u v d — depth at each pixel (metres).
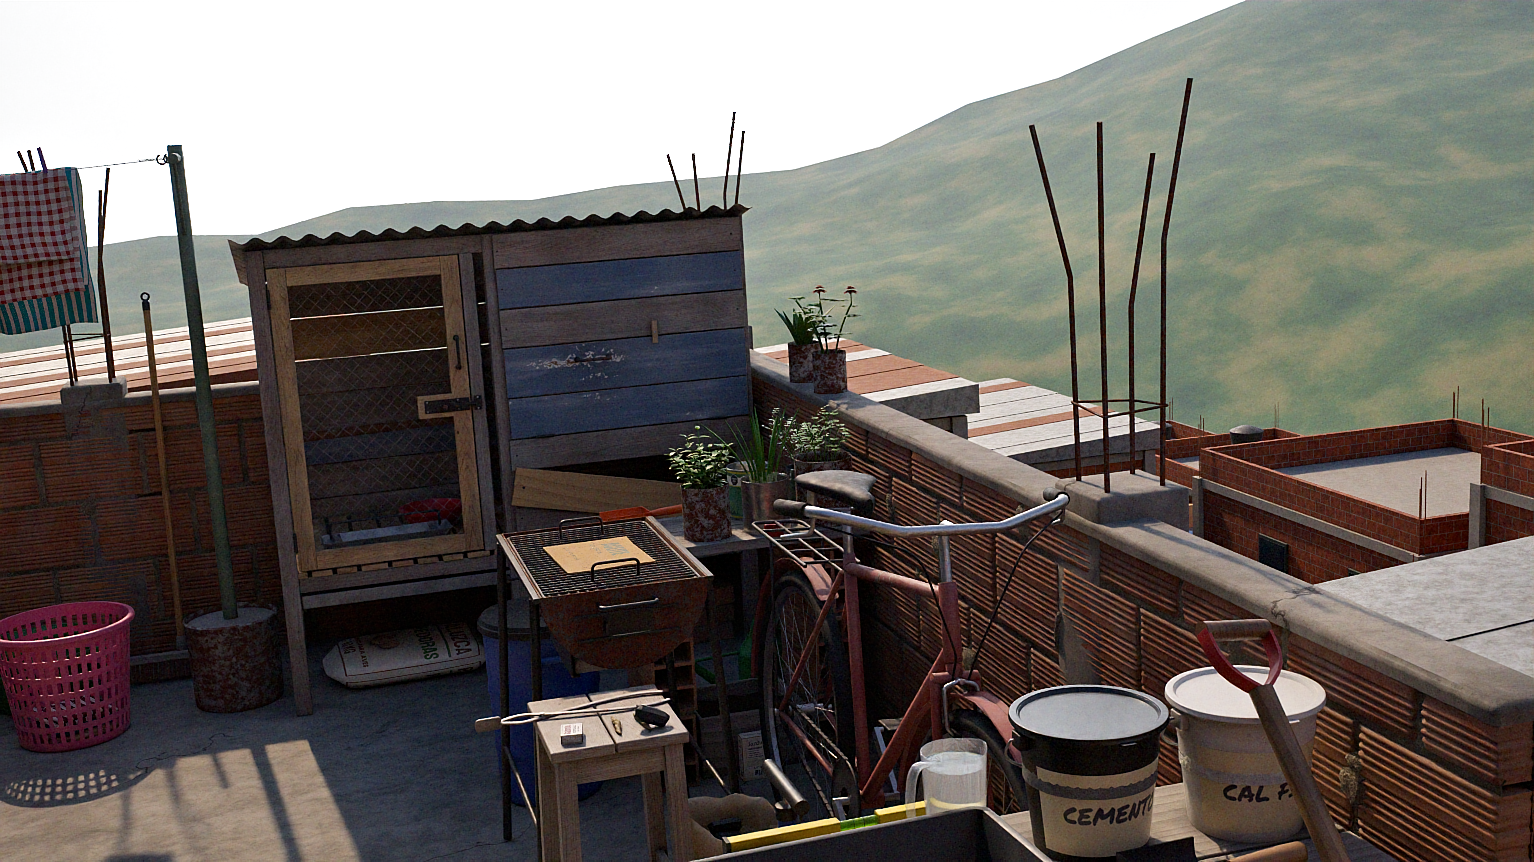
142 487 5.654
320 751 4.832
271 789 4.567
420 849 4.128
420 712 5.109
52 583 5.621
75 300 5.177
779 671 4.882
